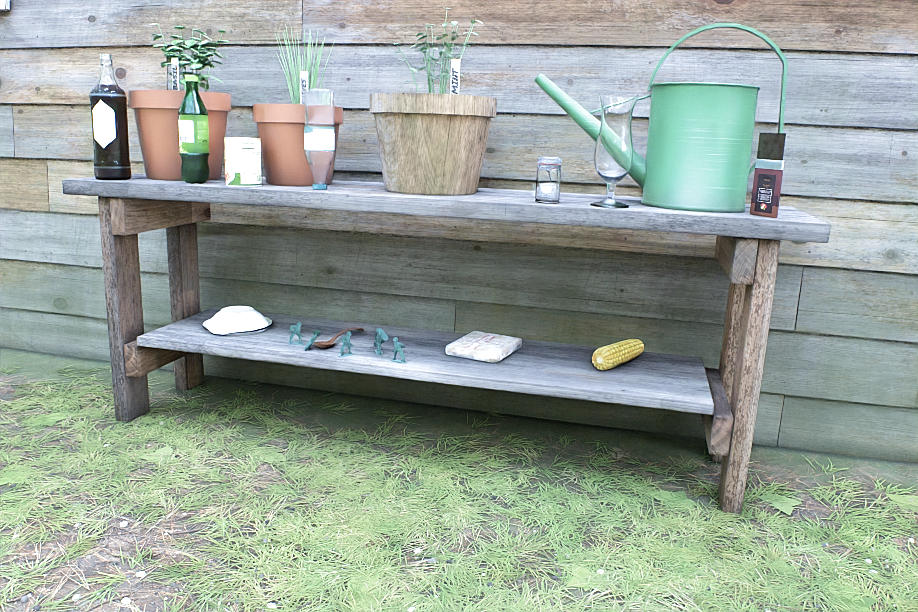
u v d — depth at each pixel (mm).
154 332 1693
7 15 1986
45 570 1124
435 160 1445
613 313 1743
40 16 1960
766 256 1275
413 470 1530
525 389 1444
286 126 1533
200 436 1652
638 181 1441
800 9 1504
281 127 1535
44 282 2153
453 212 1381
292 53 1805
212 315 1866
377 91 1768
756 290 1292
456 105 1405
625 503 1424
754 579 1177
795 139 1564
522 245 1769
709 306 1685
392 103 1419
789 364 1669
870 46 1483
